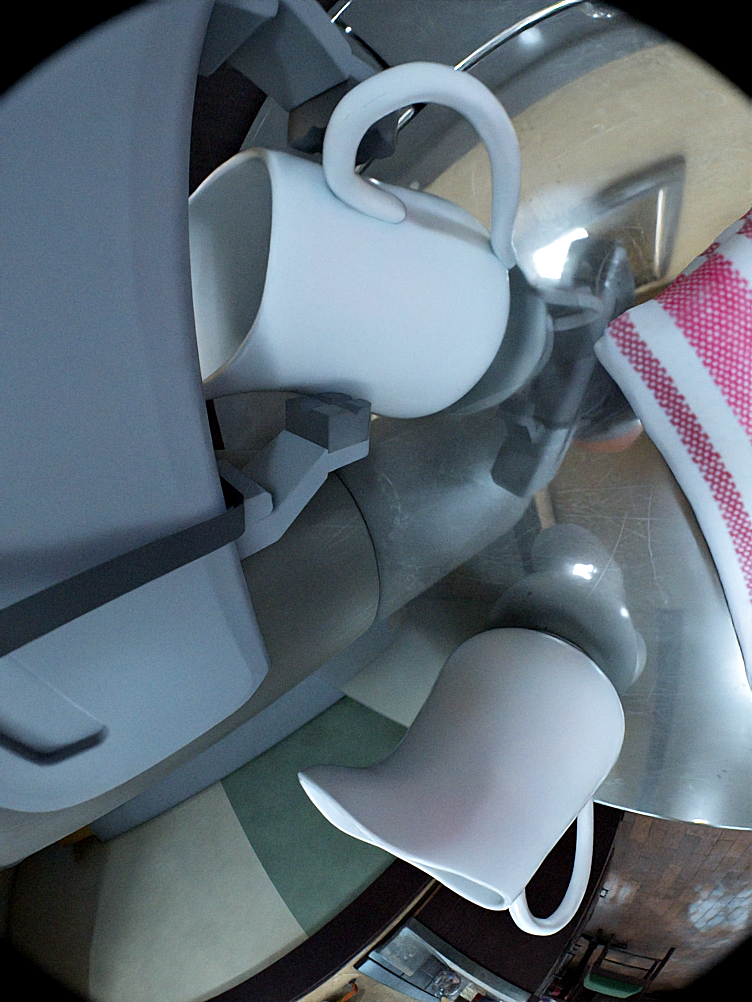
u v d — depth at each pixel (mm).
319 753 1301
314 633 160
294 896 602
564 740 71
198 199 53
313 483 70
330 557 166
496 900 53
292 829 881
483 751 72
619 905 747
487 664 100
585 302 76
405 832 52
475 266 66
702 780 70
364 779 68
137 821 883
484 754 71
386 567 189
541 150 61
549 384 94
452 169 85
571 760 67
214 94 120
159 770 108
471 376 90
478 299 70
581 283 75
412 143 90
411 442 148
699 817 68
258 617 132
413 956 472
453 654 123
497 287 72
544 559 114
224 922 492
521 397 103
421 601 174
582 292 76
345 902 571
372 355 71
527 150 64
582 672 85
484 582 139
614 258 64
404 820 55
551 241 75
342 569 171
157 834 843
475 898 58
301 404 71
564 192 64
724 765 63
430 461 143
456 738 78
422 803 60
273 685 149
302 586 150
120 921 397
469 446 126
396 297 61
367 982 384
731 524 52
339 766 76
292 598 146
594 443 89
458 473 134
